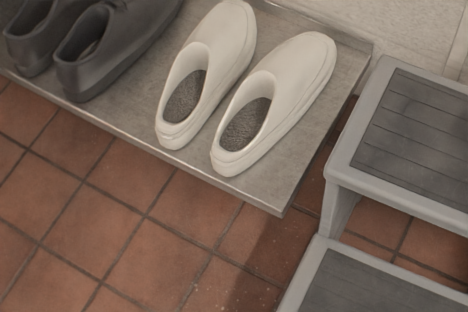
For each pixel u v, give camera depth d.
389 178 0.817
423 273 1.198
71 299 1.122
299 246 1.213
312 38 1.022
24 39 0.957
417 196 0.808
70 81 0.951
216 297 1.148
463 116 0.872
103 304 1.123
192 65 0.999
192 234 1.211
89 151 1.292
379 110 0.871
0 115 1.323
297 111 0.983
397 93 0.888
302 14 1.101
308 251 0.973
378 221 1.250
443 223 0.801
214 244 1.204
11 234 1.180
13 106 1.337
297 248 1.211
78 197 1.235
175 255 1.186
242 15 1.038
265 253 1.201
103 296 1.131
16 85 1.367
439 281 1.190
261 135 0.932
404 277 0.958
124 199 1.240
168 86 0.964
